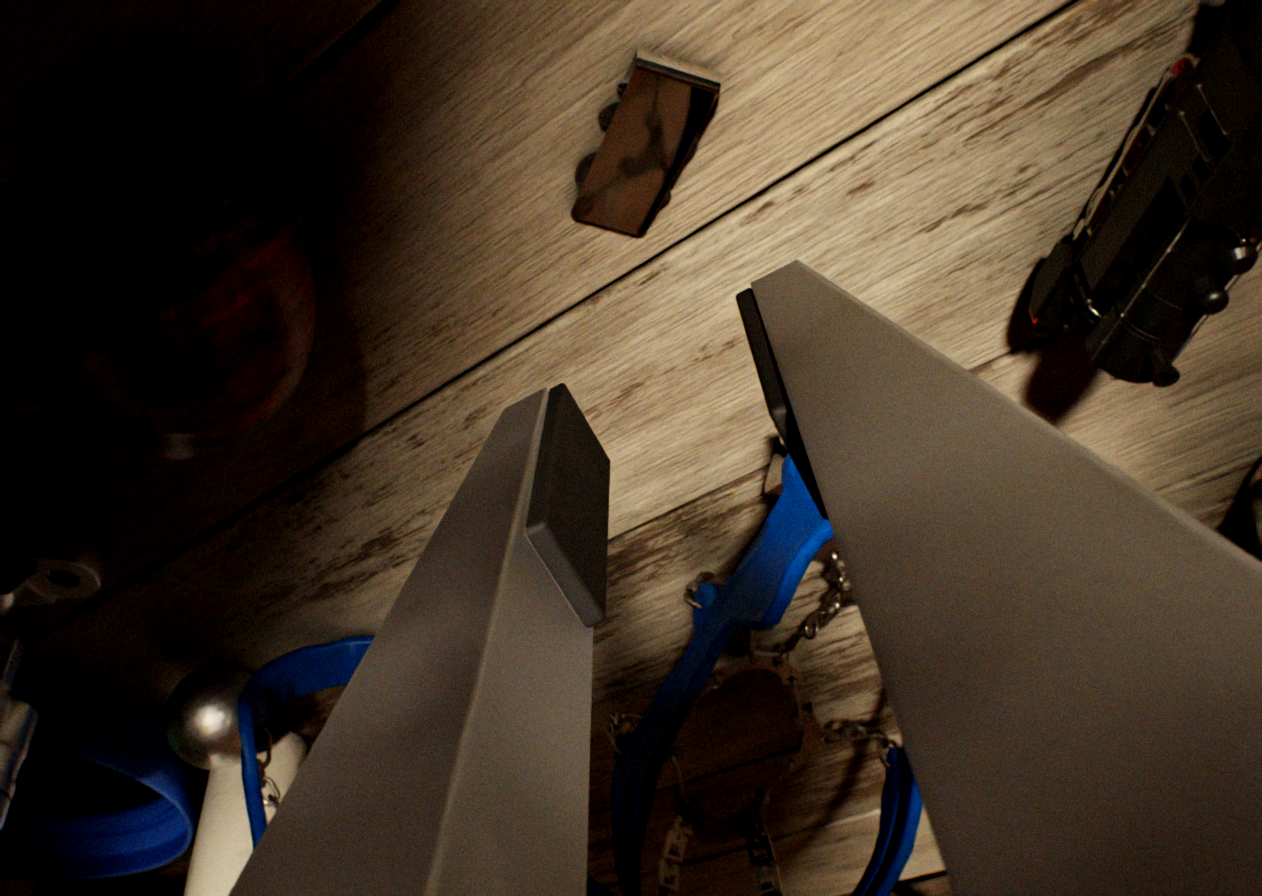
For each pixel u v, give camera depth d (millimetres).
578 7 252
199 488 388
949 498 62
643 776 413
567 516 100
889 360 82
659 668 489
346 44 260
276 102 273
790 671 464
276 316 252
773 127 276
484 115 273
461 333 330
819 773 576
